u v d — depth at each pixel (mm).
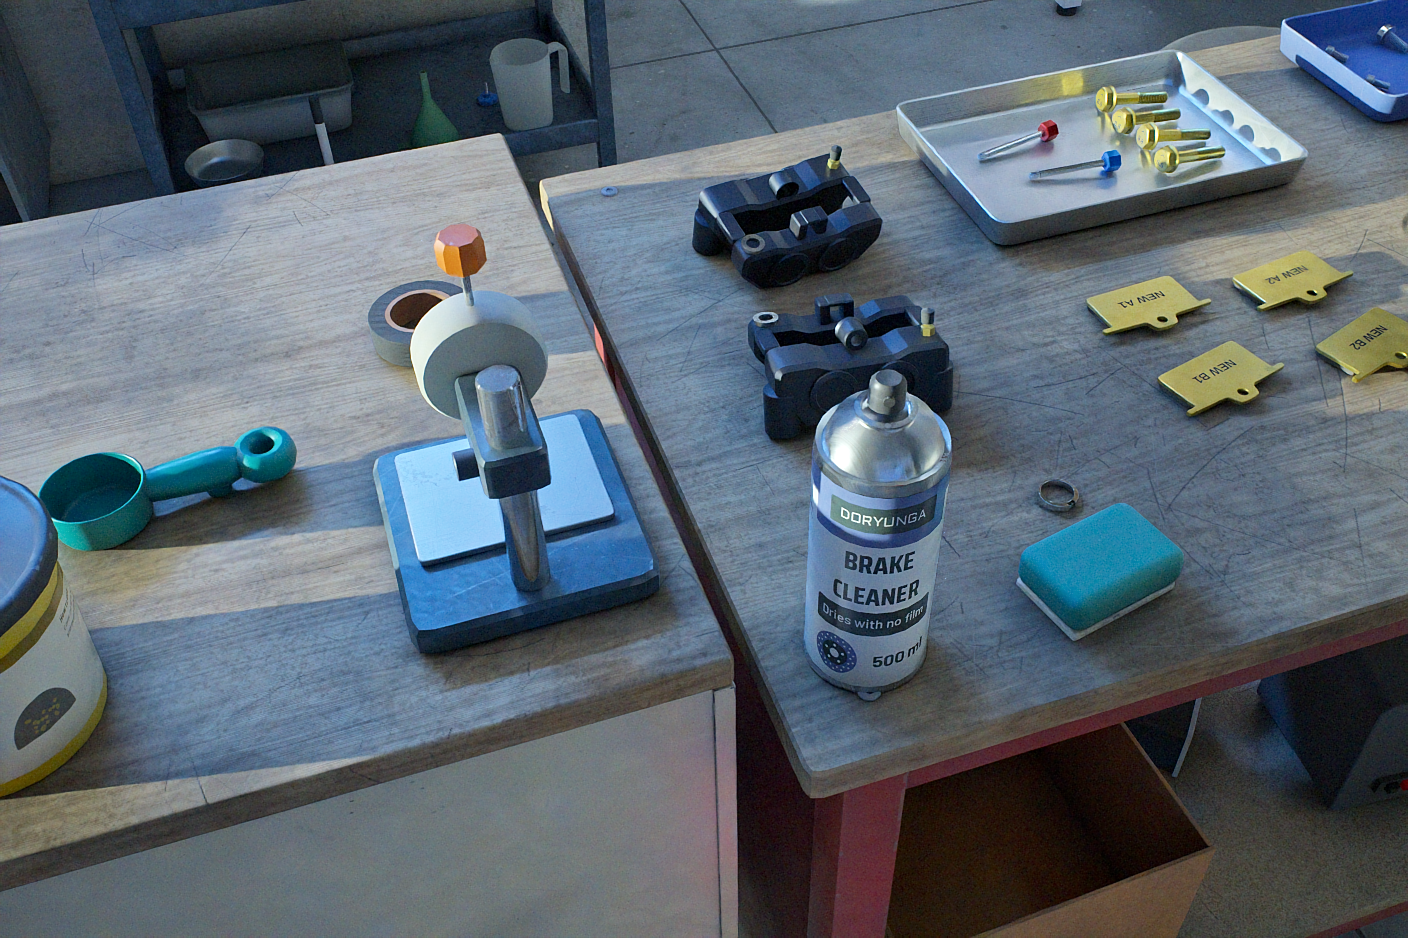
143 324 876
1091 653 740
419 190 982
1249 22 2971
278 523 744
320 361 844
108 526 717
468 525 708
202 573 719
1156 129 1086
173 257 929
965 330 945
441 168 1003
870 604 674
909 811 1237
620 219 1056
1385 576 774
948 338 939
